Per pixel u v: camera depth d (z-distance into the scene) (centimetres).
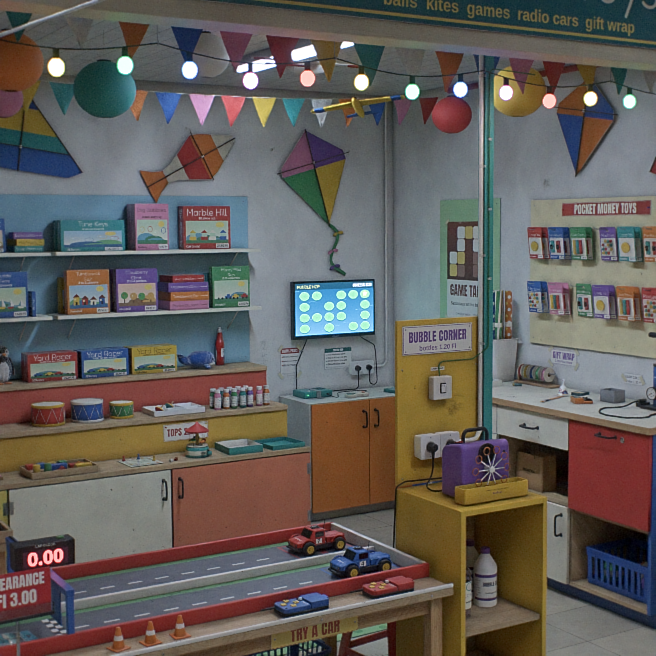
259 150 673.0
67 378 602.3
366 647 468.4
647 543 528.6
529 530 377.2
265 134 674.3
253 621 324.0
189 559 385.1
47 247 609.9
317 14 307.7
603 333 566.6
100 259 625.9
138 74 607.7
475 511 355.6
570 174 583.2
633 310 539.4
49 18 163.9
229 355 671.6
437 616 354.3
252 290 677.2
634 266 546.2
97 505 555.8
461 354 395.2
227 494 592.8
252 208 673.3
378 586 346.0
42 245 590.2
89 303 606.7
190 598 344.4
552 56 356.5
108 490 558.2
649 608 483.6
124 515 563.6
